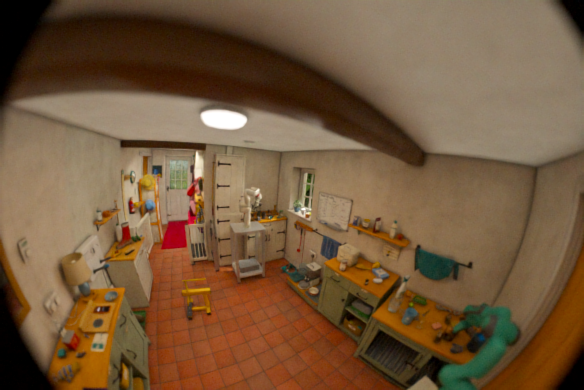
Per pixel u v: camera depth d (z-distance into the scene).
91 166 0.825
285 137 1.611
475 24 0.098
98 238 0.903
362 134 0.647
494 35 0.092
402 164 1.489
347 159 2.044
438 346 0.651
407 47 0.231
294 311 1.870
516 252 0.614
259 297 2.047
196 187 3.046
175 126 1.096
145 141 1.726
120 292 0.692
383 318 1.033
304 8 0.182
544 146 0.262
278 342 1.355
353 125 0.550
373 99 0.535
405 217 1.473
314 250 2.566
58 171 0.376
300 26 0.230
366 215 1.842
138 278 1.194
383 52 0.271
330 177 2.283
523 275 0.436
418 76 0.319
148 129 1.094
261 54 0.295
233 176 2.535
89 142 0.742
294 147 2.397
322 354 1.238
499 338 0.229
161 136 1.525
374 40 0.240
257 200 2.663
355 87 0.472
